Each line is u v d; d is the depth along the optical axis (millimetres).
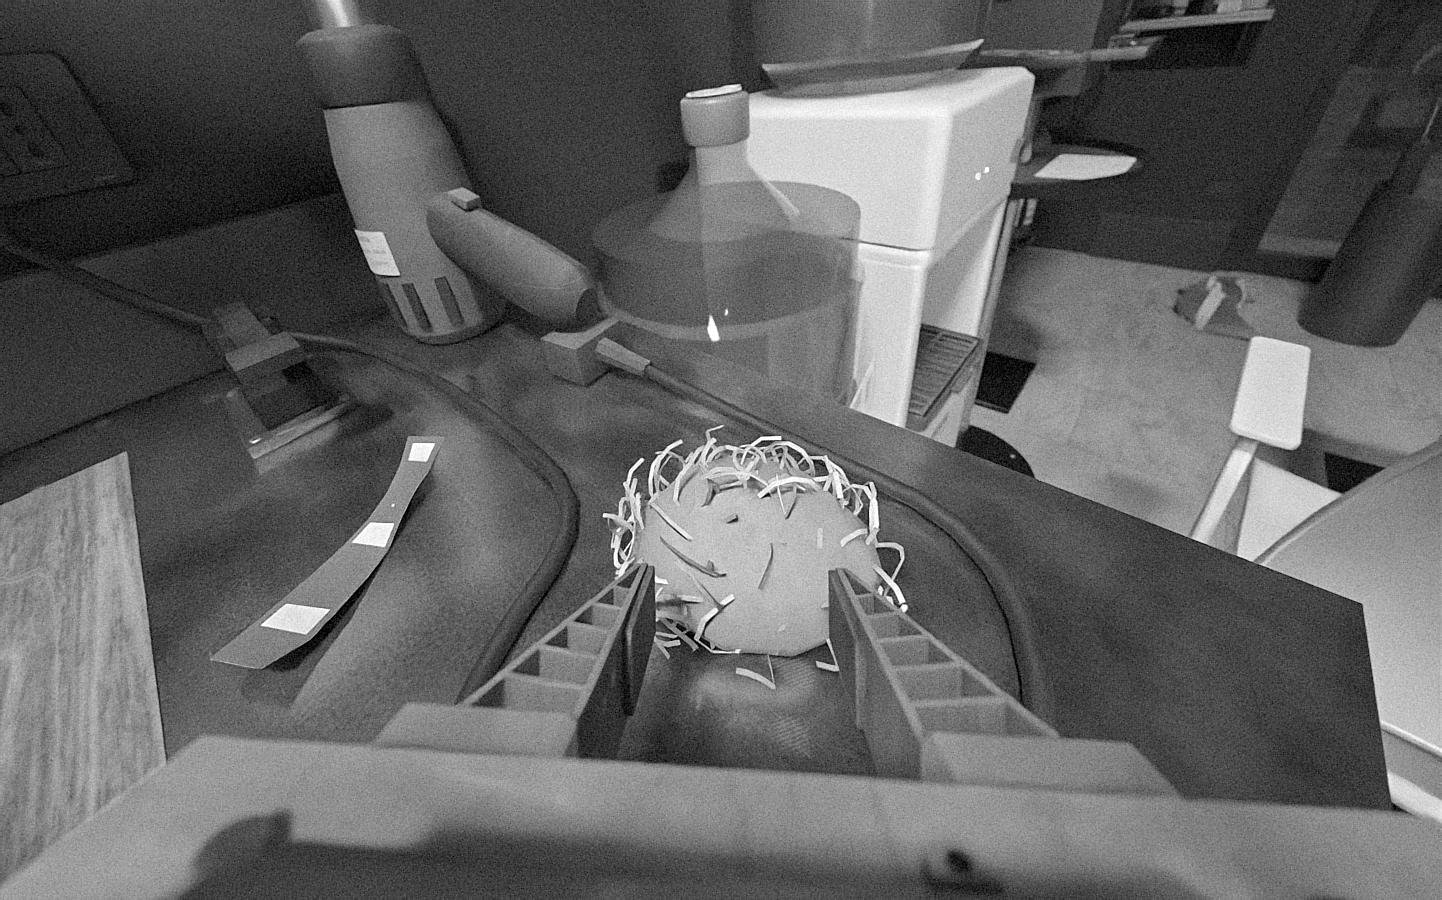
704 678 167
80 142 321
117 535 253
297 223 402
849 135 526
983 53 868
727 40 713
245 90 374
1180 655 158
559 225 600
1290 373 627
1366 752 134
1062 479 1351
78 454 319
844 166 544
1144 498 1274
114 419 350
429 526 236
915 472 232
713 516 177
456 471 267
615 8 574
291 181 408
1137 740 141
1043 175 930
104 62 324
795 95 620
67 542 253
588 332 317
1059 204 2448
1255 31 1830
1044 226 2530
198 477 286
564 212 600
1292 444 543
